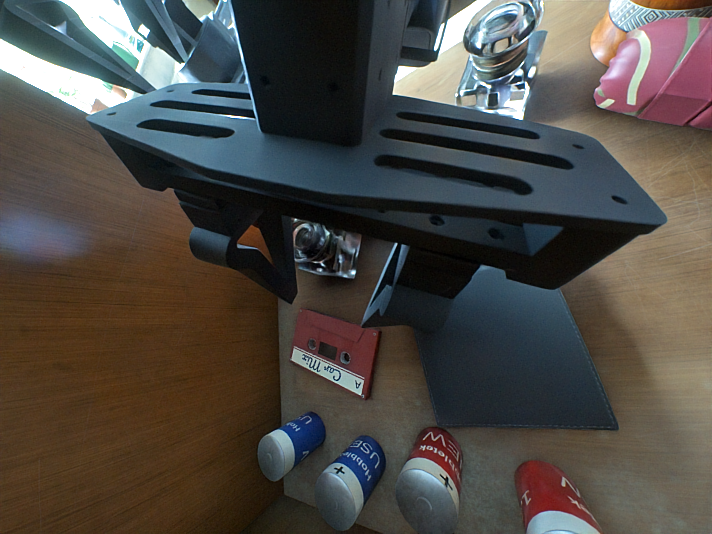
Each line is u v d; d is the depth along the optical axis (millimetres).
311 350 230
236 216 85
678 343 111
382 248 220
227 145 51
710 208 113
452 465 129
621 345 123
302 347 238
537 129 60
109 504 123
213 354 199
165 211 193
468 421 143
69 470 114
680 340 111
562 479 115
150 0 122
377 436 187
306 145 51
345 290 234
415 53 85
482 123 62
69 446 116
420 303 70
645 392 114
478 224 56
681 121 113
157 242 182
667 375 111
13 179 121
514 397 132
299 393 239
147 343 160
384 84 58
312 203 61
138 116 63
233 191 67
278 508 205
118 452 132
